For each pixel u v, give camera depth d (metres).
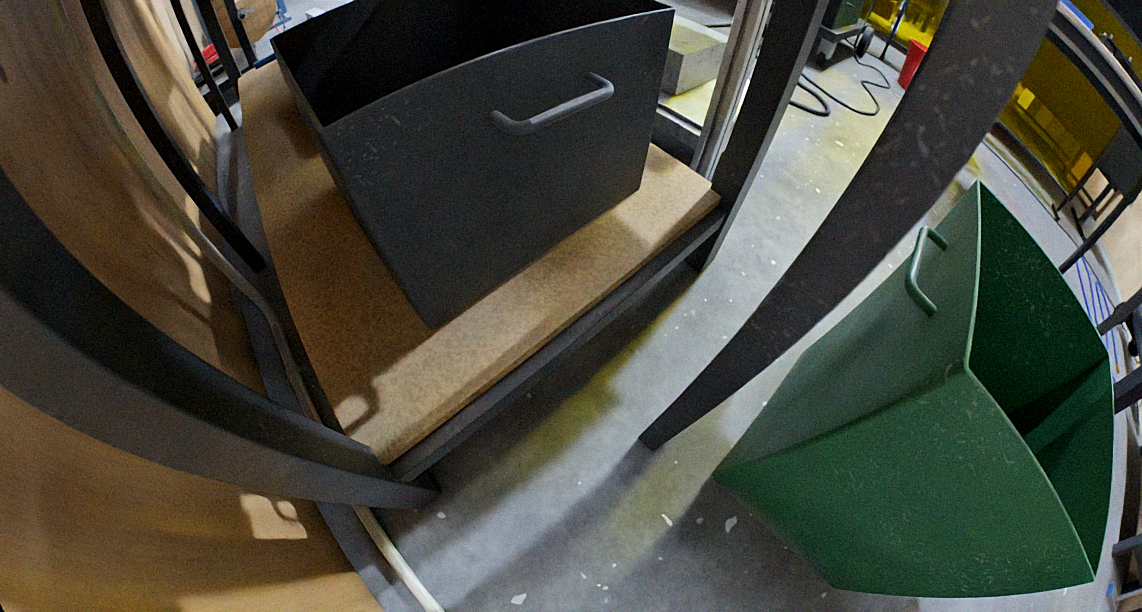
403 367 0.376
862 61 1.515
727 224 0.573
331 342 0.385
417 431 0.340
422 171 0.257
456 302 0.397
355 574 0.374
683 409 0.345
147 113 0.295
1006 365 0.273
